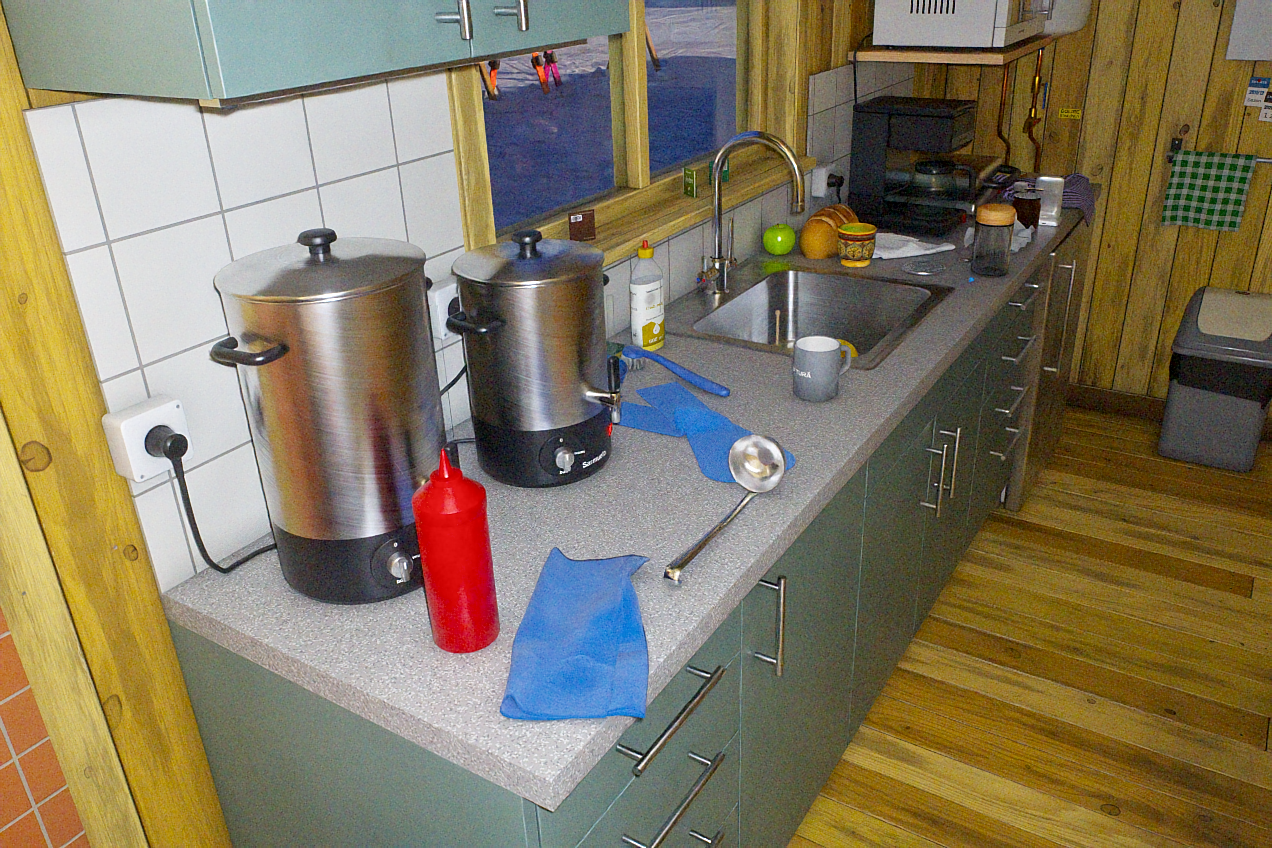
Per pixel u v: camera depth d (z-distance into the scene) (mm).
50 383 1100
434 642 1154
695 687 1303
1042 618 2608
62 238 1069
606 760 1132
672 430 1622
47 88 993
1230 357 3119
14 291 1049
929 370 1811
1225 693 2327
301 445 1131
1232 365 3132
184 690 1334
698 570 1265
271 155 1268
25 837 1157
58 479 1130
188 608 1238
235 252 1253
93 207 1091
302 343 1076
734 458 1450
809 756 1803
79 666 1199
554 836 1066
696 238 2244
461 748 1019
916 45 2714
